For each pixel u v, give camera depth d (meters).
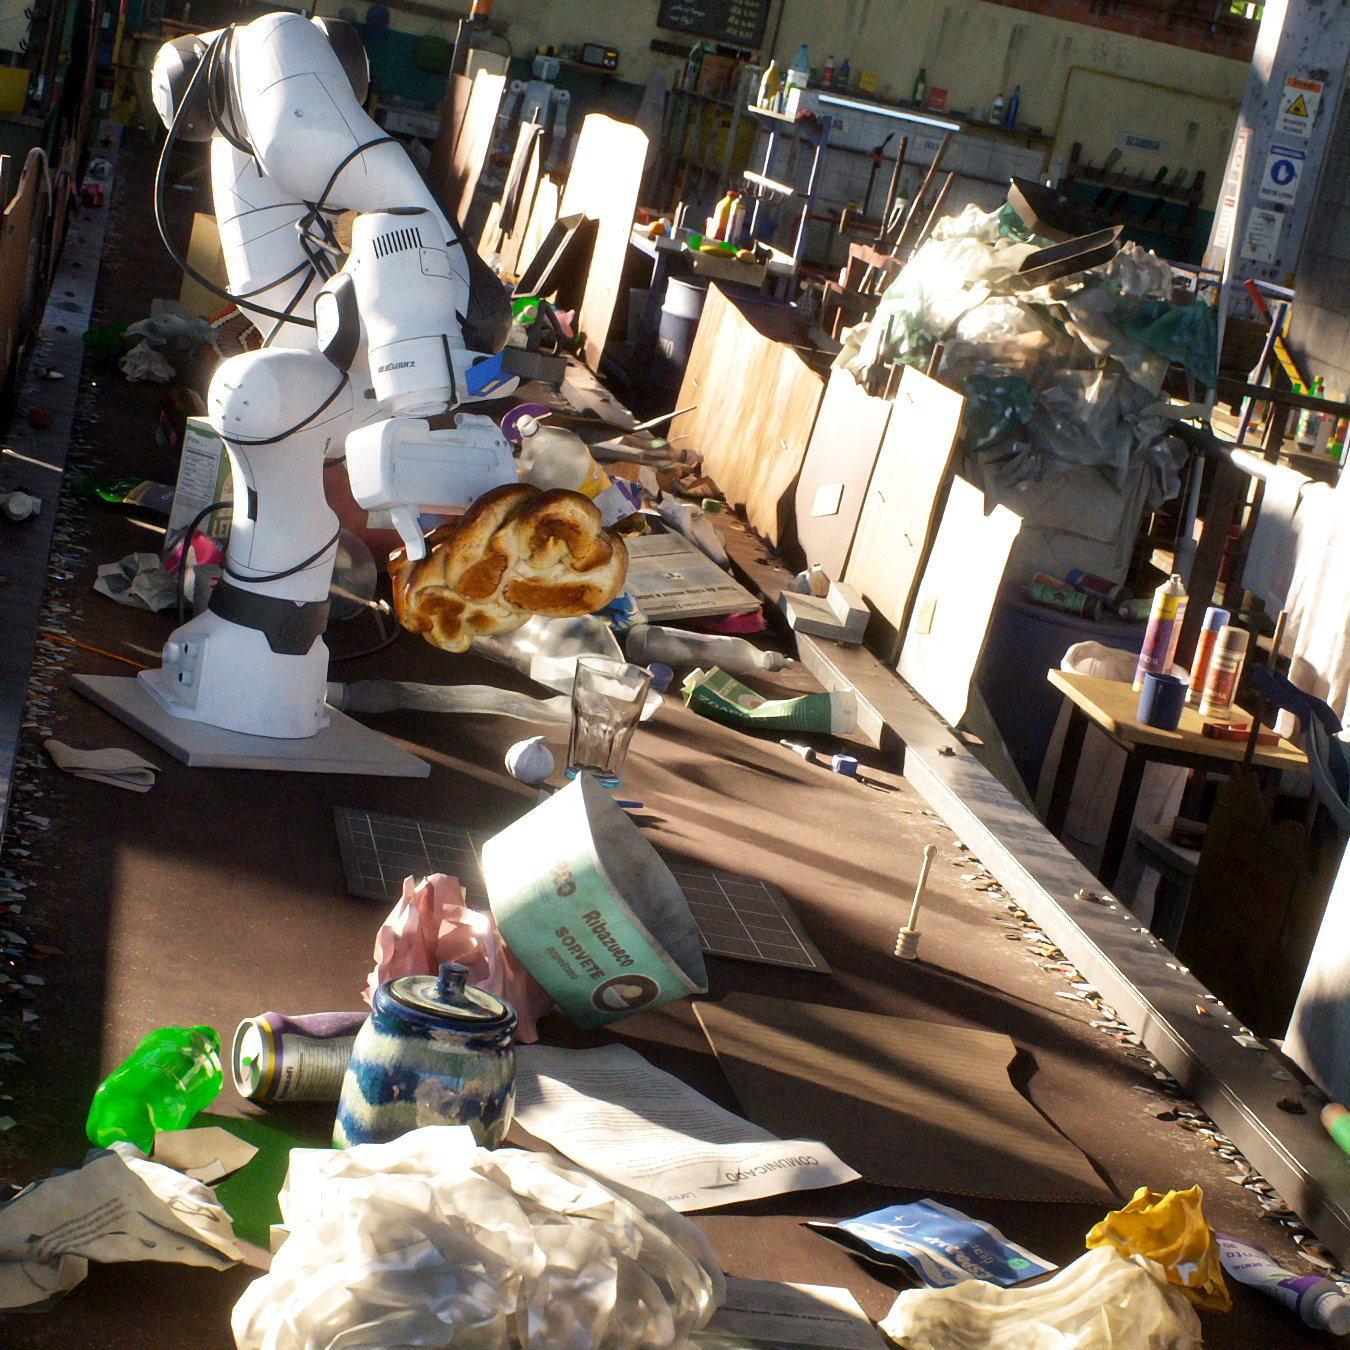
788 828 3.427
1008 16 23.028
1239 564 9.898
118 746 3.142
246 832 2.935
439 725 3.545
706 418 6.053
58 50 12.585
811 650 4.380
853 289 12.219
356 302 2.872
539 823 2.511
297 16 3.087
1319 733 5.144
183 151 12.401
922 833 3.546
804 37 22.818
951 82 23.062
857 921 3.105
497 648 4.048
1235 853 5.162
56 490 4.263
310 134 3.002
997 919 3.236
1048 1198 2.409
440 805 3.193
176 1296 1.895
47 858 2.716
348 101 3.035
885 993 2.876
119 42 14.212
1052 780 6.675
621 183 7.689
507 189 9.749
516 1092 2.370
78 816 2.864
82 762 3.017
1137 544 12.328
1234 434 11.416
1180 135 23.426
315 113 3.008
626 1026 2.610
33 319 7.016
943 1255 2.217
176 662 3.309
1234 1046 2.825
